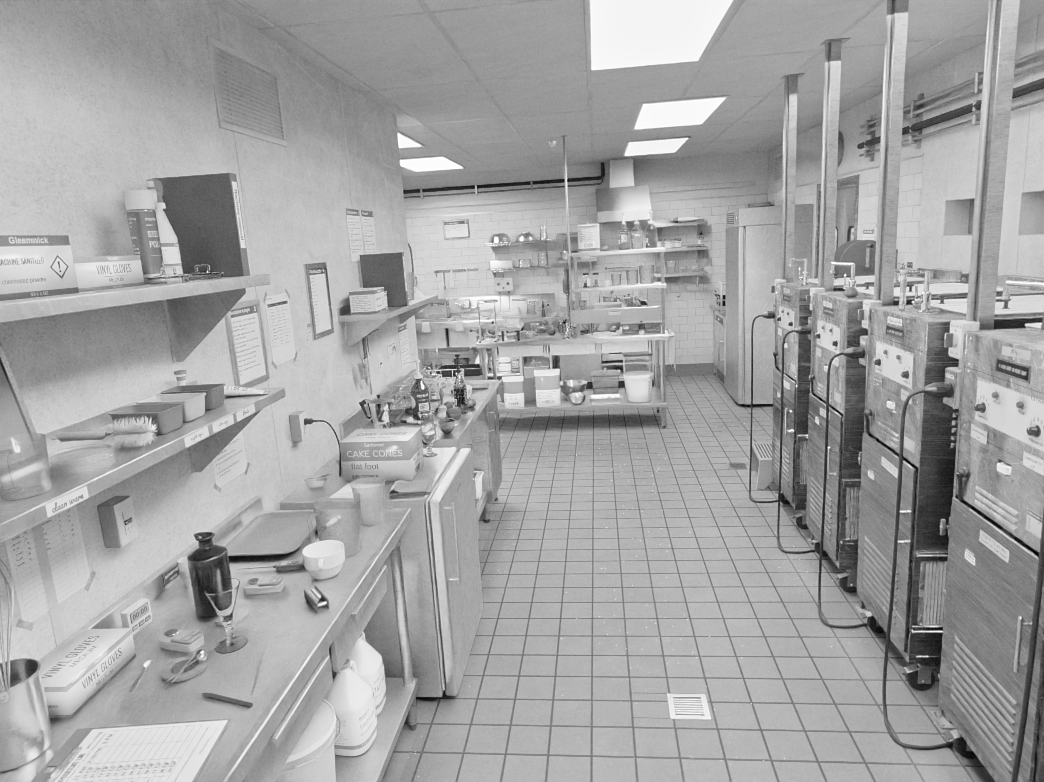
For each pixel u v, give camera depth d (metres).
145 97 2.086
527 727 2.679
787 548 4.029
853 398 3.256
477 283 9.102
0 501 1.298
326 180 3.471
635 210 8.131
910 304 3.144
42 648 1.633
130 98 2.018
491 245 8.678
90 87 1.859
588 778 2.408
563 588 3.728
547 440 6.497
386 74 3.644
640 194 8.264
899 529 2.684
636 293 8.912
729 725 2.623
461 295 9.157
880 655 2.990
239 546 2.321
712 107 5.140
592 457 5.912
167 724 1.447
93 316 1.836
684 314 8.910
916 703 2.683
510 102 4.567
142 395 2.018
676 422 6.840
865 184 5.445
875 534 2.924
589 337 6.559
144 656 1.711
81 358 1.788
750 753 2.478
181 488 2.187
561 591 3.694
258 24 2.747
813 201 6.744
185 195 2.049
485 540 4.388
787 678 2.876
